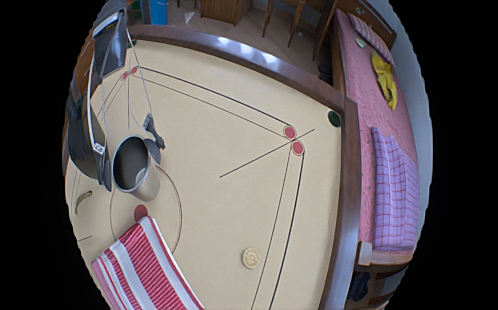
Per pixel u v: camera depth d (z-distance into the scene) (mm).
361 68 814
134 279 205
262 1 1634
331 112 436
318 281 264
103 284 163
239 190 314
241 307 234
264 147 355
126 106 344
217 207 296
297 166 350
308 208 319
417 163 643
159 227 264
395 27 926
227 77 415
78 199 208
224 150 340
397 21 804
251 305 237
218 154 335
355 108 429
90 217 226
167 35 435
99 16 70
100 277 167
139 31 441
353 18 1086
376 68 840
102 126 312
